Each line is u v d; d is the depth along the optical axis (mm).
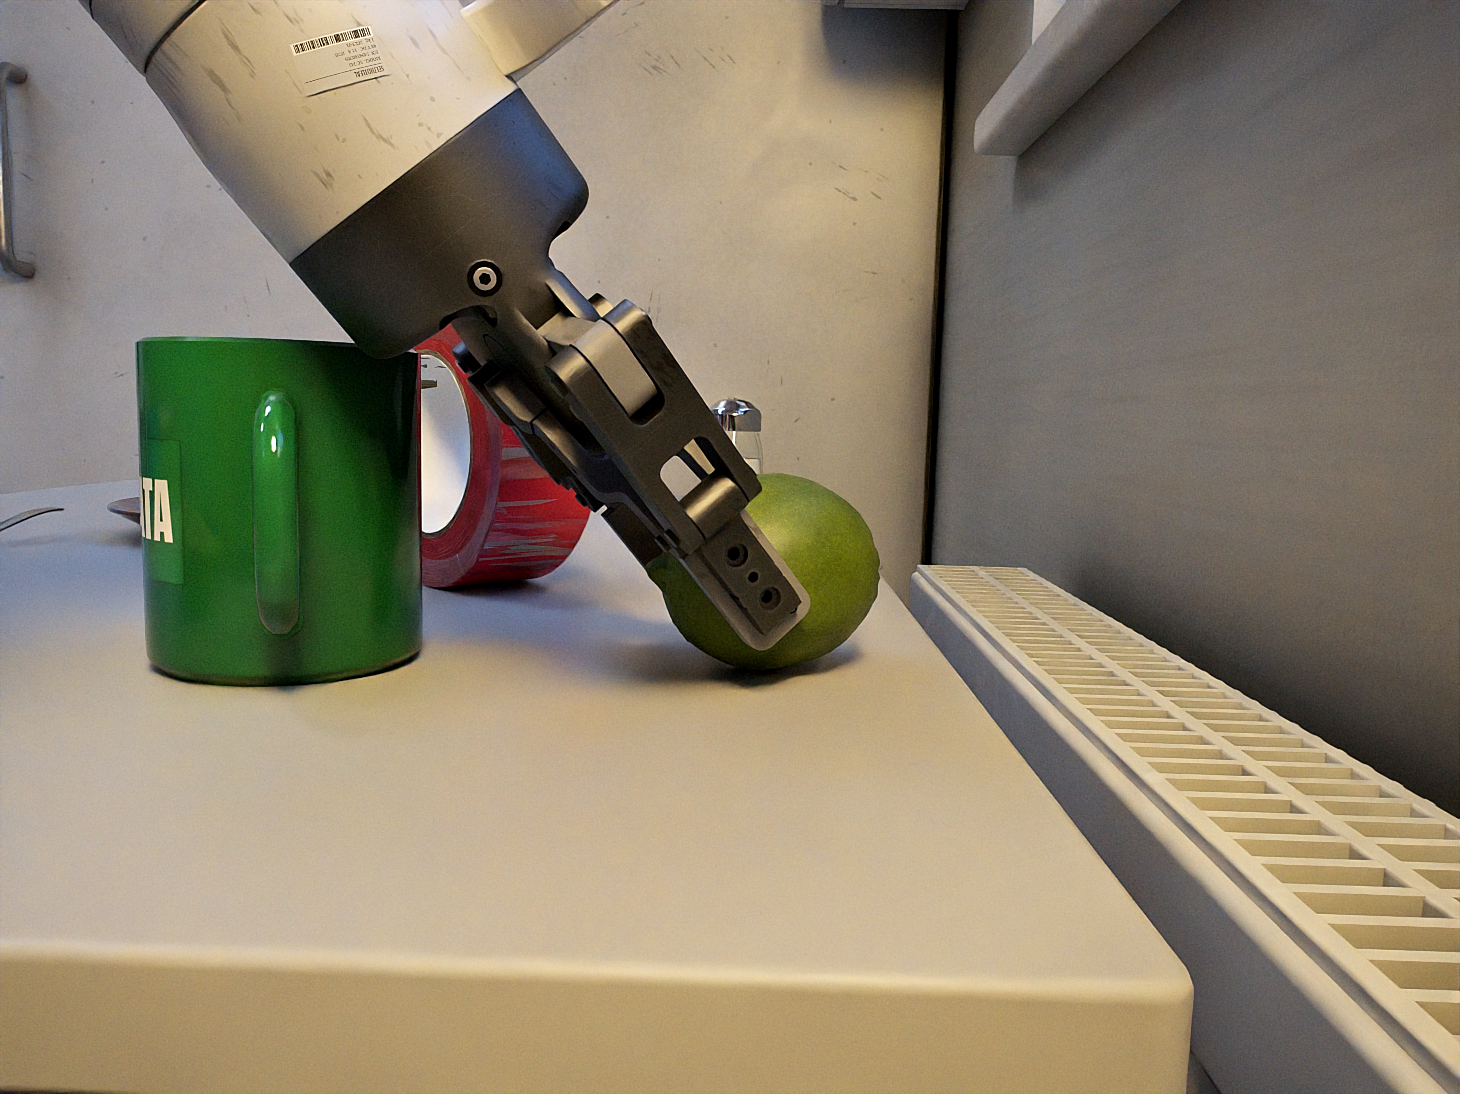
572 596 489
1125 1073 167
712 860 207
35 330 1240
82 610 428
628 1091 169
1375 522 365
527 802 234
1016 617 530
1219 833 255
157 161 1215
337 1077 170
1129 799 294
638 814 229
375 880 194
